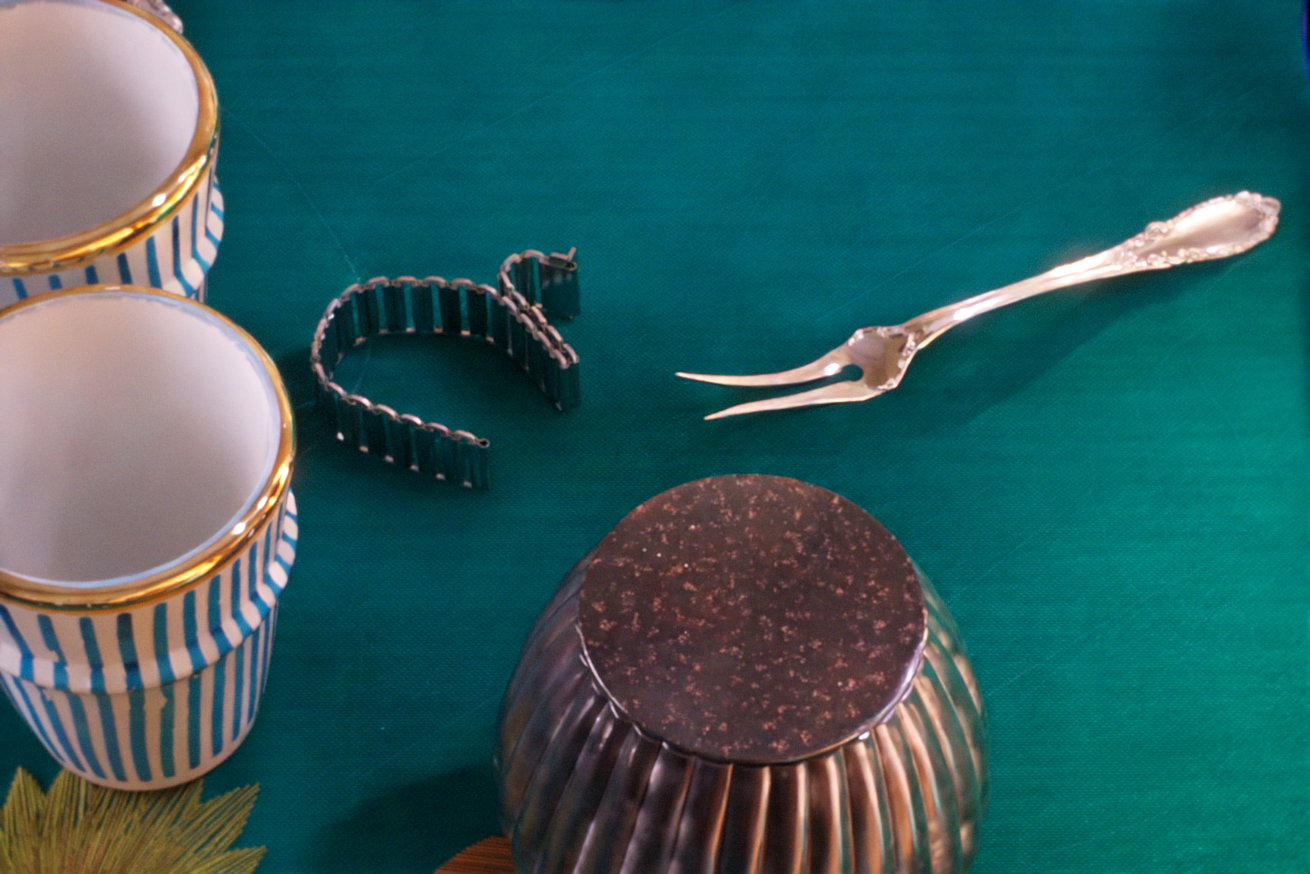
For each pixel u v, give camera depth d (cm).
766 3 83.0
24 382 66.5
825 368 76.1
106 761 67.7
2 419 66.6
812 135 80.4
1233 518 73.7
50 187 74.1
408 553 73.1
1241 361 76.3
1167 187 79.4
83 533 69.9
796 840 59.5
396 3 83.1
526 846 62.5
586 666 60.1
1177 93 81.3
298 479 74.3
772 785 59.1
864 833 60.0
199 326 65.6
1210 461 74.6
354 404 73.4
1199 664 71.4
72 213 74.7
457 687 71.1
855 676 59.7
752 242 78.4
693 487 62.2
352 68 81.7
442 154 80.1
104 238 66.6
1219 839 68.8
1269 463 74.6
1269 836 68.9
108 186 74.0
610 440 75.0
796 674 59.7
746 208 79.0
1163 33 82.5
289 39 82.3
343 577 72.8
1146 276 77.8
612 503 73.9
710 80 81.5
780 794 59.1
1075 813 69.2
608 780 60.1
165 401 67.5
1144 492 74.1
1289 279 77.8
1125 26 82.6
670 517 61.8
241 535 62.4
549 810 61.5
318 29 82.5
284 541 65.7
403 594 72.5
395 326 76.5
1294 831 68.9
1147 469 74.5
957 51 82.1
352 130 80.5
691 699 59.4
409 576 72.8
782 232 78.6
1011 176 79.6
